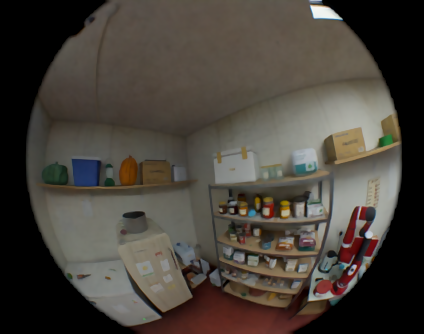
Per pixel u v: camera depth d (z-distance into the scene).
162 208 1.420
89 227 0.507
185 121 1.435
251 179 0.845
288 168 0.894
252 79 0.748
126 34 0.171
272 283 0.513
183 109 1.141
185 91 0.853
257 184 0.735
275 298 0.399
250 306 0.418
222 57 0.531
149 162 1.146
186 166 1.923
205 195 1.615
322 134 0.654
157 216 1.324
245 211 0.837
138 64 0.430
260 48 0.425
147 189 1.312
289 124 0.886
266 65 0.571
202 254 1.637
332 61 0.243
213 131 1.555
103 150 0.893
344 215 0.396
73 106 0.344
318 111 0.658
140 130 1.347
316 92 0.635
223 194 1.397
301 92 0.755
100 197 0.767
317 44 0.196
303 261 0.483
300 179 0.536
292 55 0.405
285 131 0.918
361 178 0.309
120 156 1.081
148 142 1.435
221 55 0.513
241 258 0.789
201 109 1.196
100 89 0.440
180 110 1.150
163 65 0.519
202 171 1.674
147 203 1.263
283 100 0.907
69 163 0.460
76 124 0.538
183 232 1.575
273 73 0.642
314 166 0.536
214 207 1.489
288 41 0.299
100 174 0.826
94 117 0.703
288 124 0.893
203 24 0.270
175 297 0.513
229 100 1.066
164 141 1.654
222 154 1.005
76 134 0.553
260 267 0.660
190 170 1.876
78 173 0.470
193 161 1.828
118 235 0.587
